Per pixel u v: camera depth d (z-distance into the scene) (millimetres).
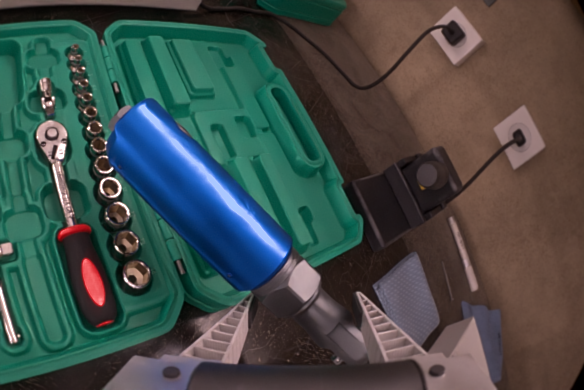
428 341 393
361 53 696
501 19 449
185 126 333
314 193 379
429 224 518
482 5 472
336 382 80
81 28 305
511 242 514
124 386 101
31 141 235
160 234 252
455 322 446
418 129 658
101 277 213
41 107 253
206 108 358
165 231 252
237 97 384
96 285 207
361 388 77
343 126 504
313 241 354
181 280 262
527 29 408
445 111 600
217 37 415
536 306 461
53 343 186
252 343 281
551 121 413
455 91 573
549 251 441
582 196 372
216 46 418
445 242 525
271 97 392
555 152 416
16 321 178
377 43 690
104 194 240
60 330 195
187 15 448
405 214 445
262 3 555
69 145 254
